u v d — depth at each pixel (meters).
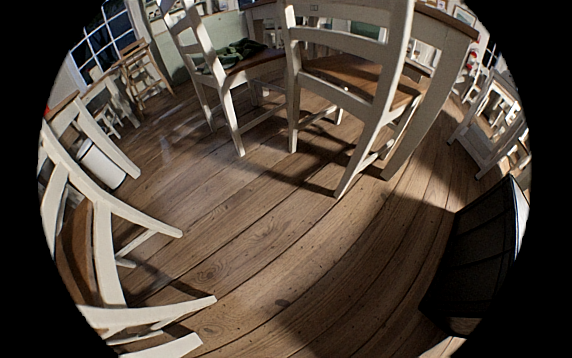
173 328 0.332
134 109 1.635
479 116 1.199
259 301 0.442
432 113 0.340
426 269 0.417
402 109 0.382
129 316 0.112
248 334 0.361
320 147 0.840
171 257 0.529
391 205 0.616
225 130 0.983
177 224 0.624
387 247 0.514
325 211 0.634
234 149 0.873
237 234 0.600
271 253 0.549
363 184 0.693
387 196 0.646
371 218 0.596
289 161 0.796
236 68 0.495
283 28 0.345
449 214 0.531
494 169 0.620
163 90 1.804
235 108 1.135
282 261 0.531
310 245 0.559
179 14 1.174
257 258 0.540
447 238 0.465
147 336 0.219
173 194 0.721
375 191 0.666
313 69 0.440
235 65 0.521
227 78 0.503
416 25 0.208
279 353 0.311
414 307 0.335
